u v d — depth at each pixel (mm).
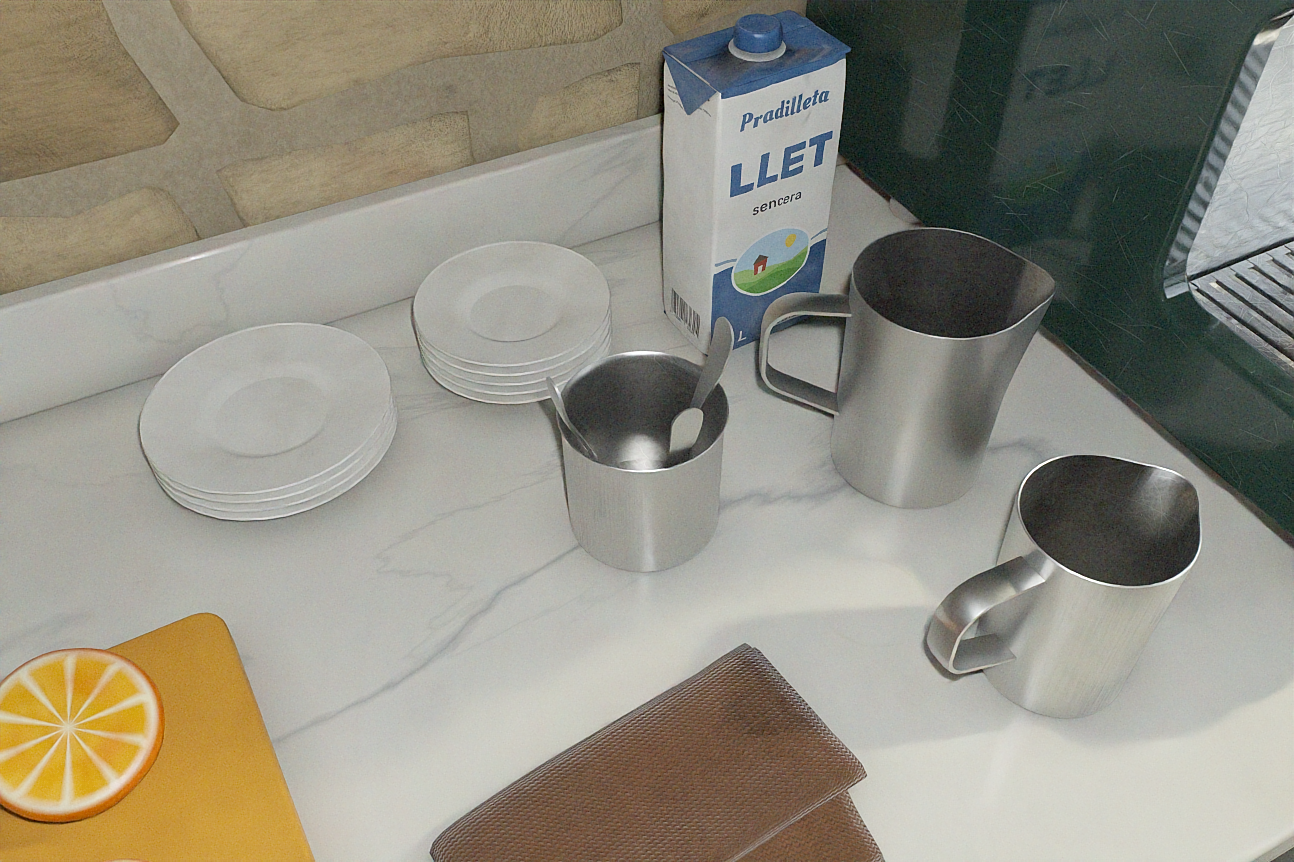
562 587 622
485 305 732
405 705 572
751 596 616
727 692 552
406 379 739
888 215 860
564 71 781
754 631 600
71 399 725
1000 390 607
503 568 631
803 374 738
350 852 519
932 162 715
